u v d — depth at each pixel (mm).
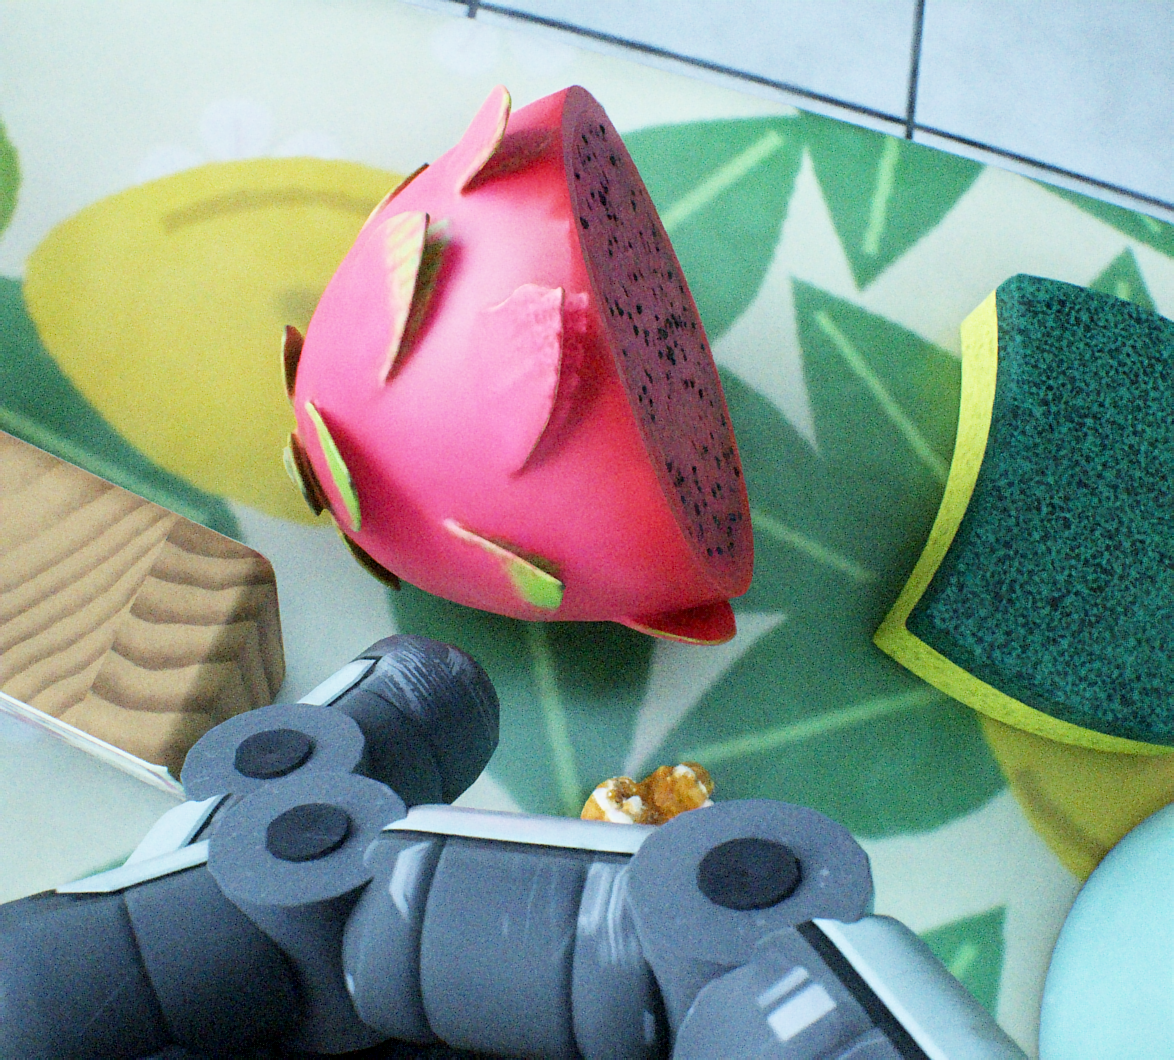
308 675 262
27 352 269
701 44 1210
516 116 221
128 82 288
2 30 286
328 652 264
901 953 89
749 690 277
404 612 269
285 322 280
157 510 182
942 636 261
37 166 279
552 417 201
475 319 202
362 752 133
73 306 273
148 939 99
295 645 263
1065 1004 259
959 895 274
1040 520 269
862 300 306
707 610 248
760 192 308
